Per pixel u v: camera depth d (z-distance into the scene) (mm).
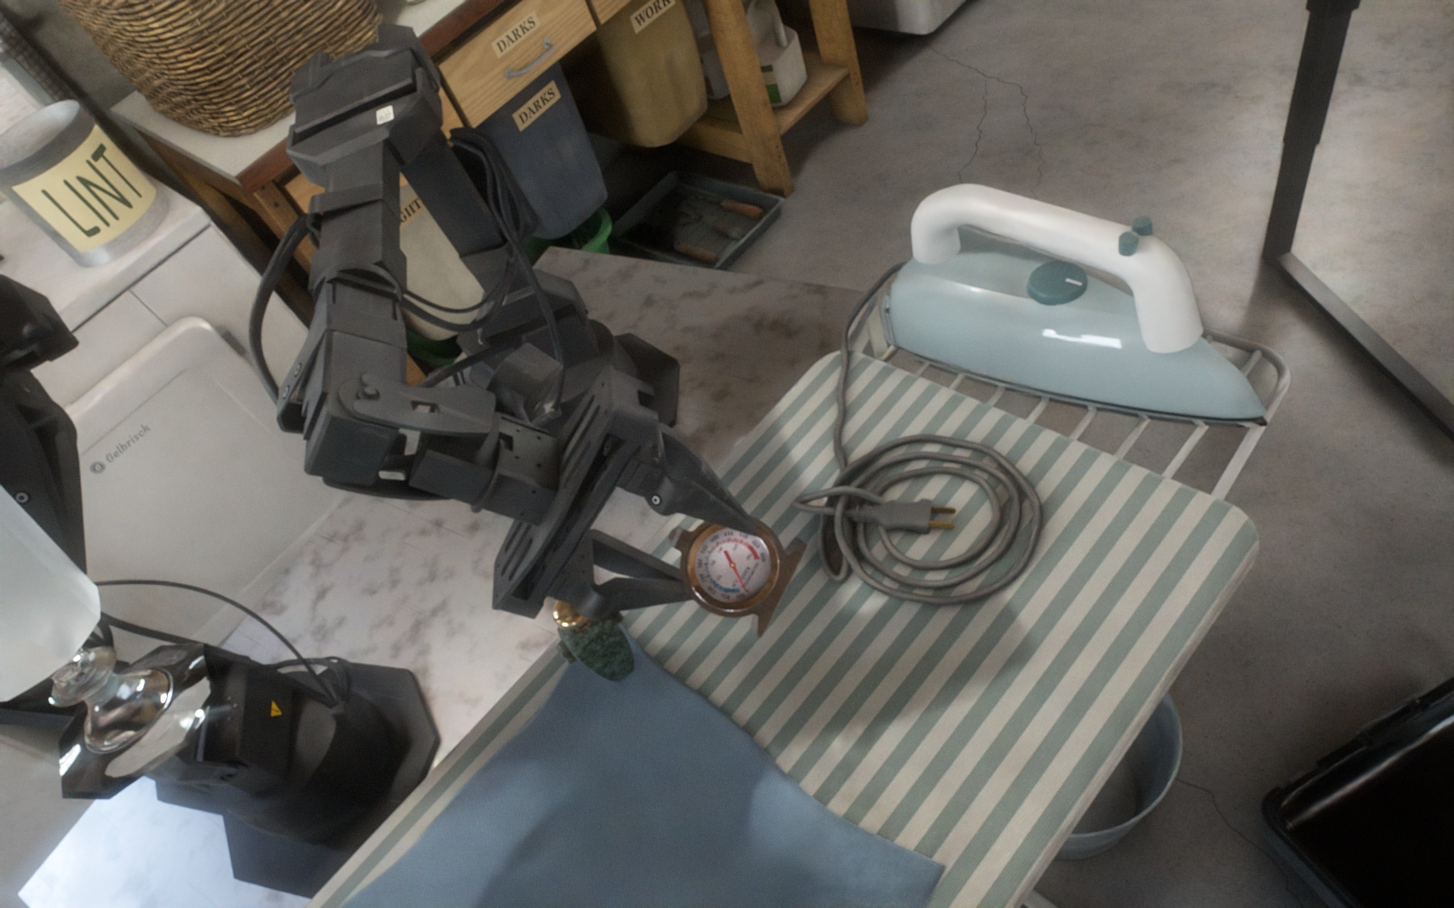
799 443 737
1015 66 2423
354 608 933
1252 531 578
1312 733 1276
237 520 1529
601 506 470
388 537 979
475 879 601
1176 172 2004
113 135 1867
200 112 1510
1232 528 581
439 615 891
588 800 609
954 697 573
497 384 515
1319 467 1501
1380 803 1198
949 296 706
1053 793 522
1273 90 2061
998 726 554
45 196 1209
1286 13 2204
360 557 975
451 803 640
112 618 672
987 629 593
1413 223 1729
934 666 590
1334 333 1641
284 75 1468
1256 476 1527
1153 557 586
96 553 1391
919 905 509
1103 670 554
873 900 518
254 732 715
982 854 515
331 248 517
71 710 648
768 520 701
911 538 652
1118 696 542
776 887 539
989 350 703
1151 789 1190
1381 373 1566
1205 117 2078
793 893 534
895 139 2397
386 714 828
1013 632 586
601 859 581
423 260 1785
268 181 1451
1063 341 662
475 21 1575
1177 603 564
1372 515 1428
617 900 562
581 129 1918
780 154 2306
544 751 642
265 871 770
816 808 558
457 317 1905
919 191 2240
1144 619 565
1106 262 601
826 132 2515
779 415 761
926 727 568
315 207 537
